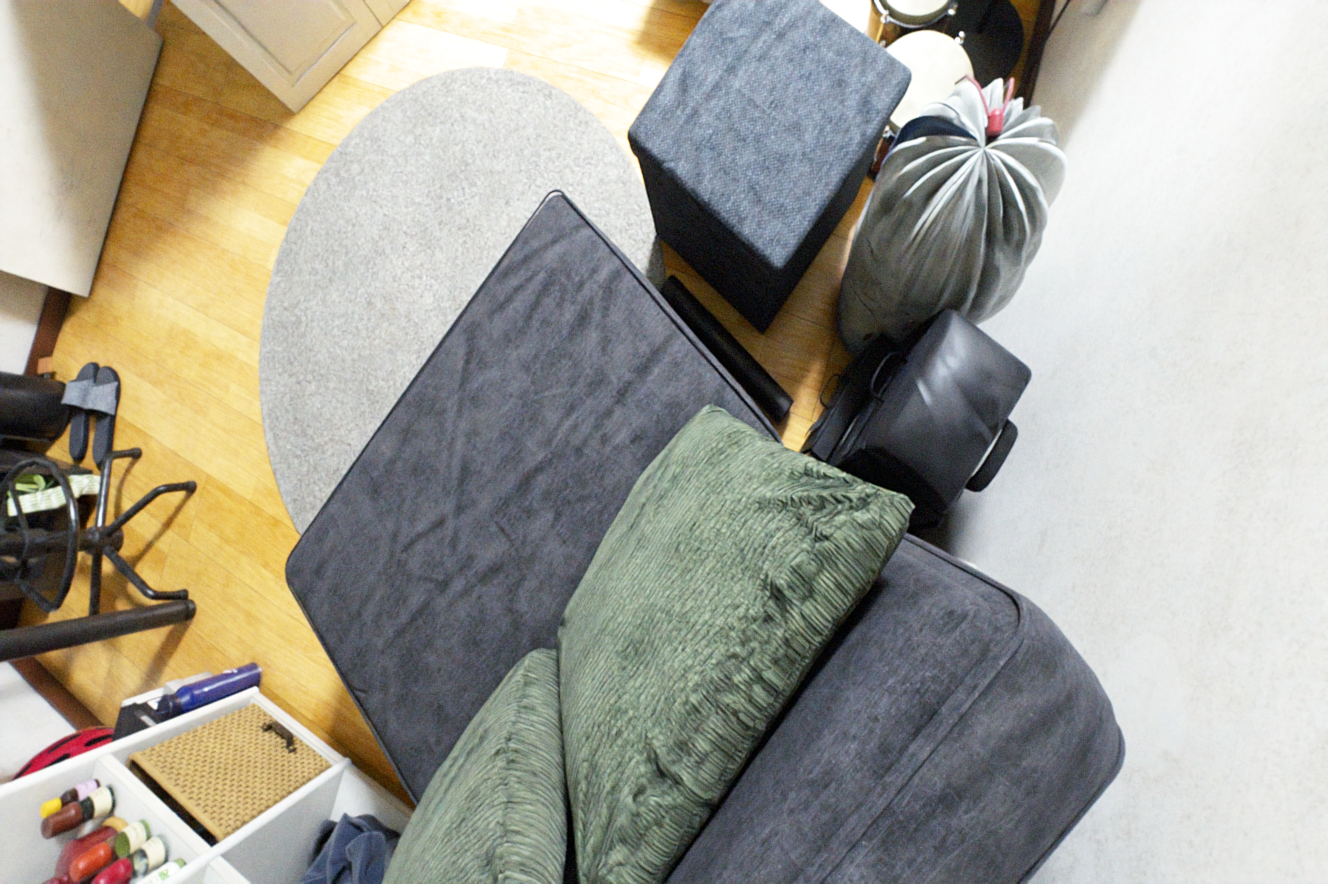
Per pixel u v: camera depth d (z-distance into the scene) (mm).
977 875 343
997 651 354
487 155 1345
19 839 848
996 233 587
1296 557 322
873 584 470
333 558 915
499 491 864
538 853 491
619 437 826
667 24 1281
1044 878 452
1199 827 334
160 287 1557
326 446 1369
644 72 1282
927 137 596
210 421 1469
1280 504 342
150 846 872
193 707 1167
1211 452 410
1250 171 442
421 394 911
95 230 1593
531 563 841
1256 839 298
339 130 1463
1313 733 285
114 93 1555
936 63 957
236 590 1400
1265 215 415
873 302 855
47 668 1529
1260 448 368
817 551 412
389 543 894
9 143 1348
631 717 459
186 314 1524
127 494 1514
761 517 466
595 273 863
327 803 1193
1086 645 488
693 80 863
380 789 1214
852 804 365
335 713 1305
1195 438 429
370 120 1432
